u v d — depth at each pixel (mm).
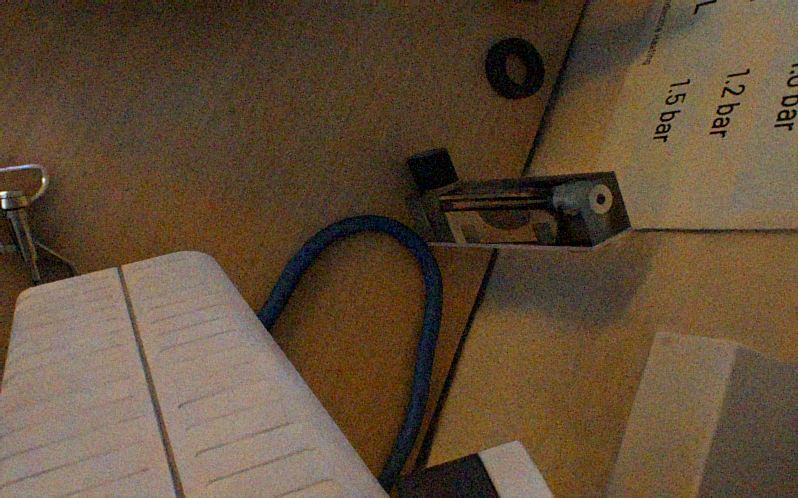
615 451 300
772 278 283
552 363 343
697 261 310
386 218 346
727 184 311
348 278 343
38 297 128
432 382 375
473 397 370
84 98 274
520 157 405
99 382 92
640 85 373
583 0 430
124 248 284
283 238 323
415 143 363
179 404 84
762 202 296
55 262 270
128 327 108
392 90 354
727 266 299
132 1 282
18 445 80
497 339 375
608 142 373
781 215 288
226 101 306
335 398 342
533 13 406
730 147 318
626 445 133
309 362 333
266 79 316
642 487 127
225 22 304
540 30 410
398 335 361
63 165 270
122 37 281
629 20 406
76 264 271
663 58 370
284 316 325
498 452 80
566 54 433
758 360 130
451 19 373
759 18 337
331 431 76
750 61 330
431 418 385
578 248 291
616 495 130
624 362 315
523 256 387
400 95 357
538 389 342
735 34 343
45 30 265
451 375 388
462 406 373
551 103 424
